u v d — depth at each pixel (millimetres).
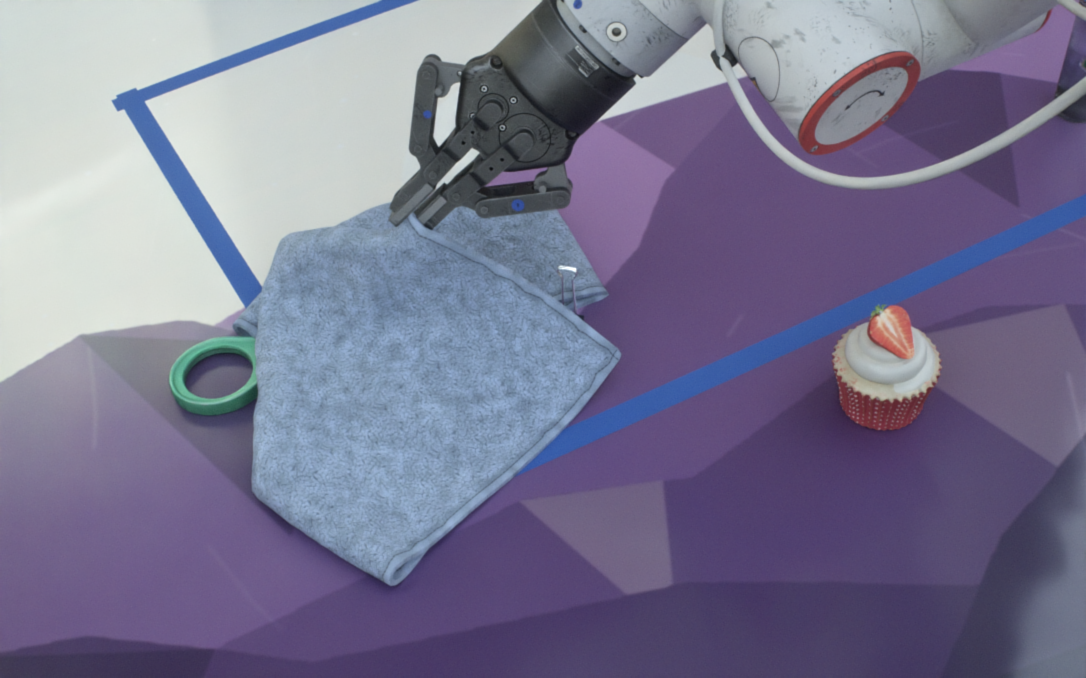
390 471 991
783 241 1132
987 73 1256
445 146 975
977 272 1102
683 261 1123
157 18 1364
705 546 956
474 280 1021
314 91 1277
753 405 1029
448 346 1040
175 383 1052
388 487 985
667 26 907
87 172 1224
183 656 918
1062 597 915
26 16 1382
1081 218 1135
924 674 886
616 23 903
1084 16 730
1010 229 1130
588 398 1030
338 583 950
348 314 1044
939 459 991
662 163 1195
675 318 1085
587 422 1026
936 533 952
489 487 987
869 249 1123
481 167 974
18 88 1307
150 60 1321
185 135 1248
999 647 895
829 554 947
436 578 949
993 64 1264
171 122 1261
